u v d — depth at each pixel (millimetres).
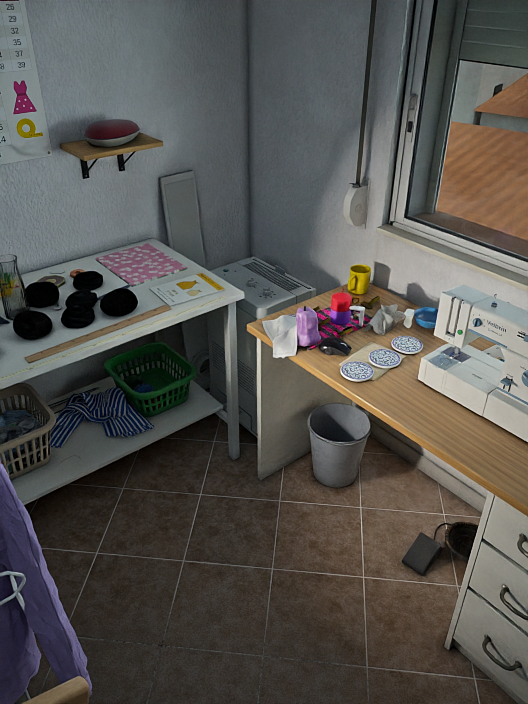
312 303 2227
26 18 1945
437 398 1753
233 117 2597
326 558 2177
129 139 2171
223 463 2580
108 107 2237
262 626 1957
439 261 2111
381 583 2091
